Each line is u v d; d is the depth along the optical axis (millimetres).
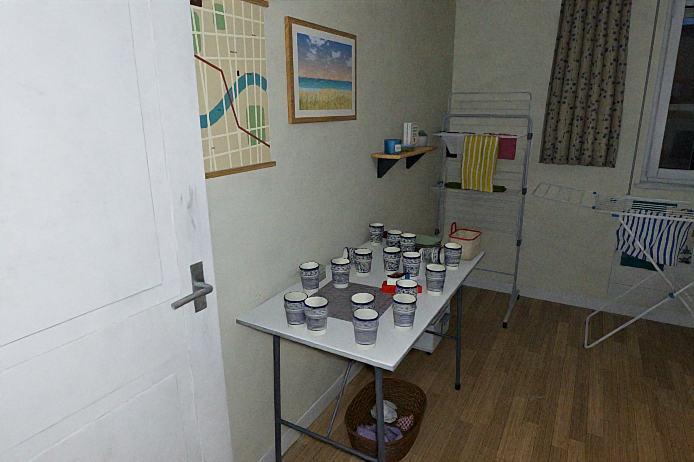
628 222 2431
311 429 2054
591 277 3210
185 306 1118
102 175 888
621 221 2432
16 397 800
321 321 1379
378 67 2248
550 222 3262
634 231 2430
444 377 2446
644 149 2857
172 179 1033
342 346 1331
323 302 1425
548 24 2957
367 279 1848
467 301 3403
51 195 810
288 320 1430
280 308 1585
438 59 3031
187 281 1113
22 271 784
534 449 1916
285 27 1556
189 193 1081
